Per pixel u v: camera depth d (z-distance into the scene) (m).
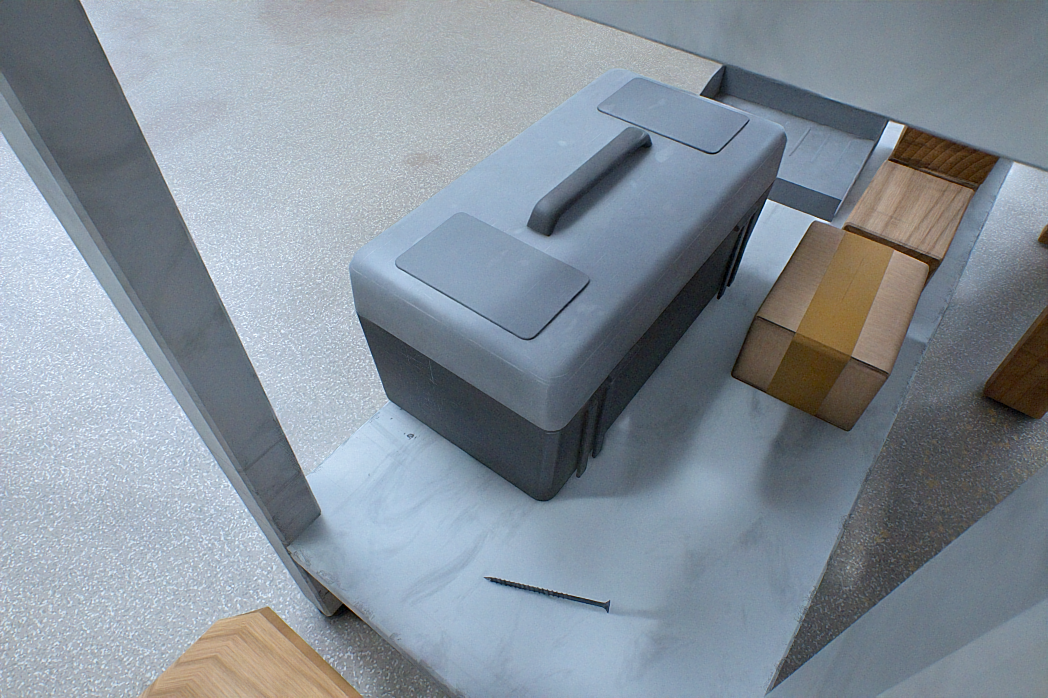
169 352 0.350
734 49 0.117
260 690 0.257
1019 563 0.105
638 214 0.536
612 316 0.464
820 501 0.570
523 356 0.439
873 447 0.606
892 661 0.136
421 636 0.492
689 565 0.531
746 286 0.741
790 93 0.957
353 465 0.585
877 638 0.154
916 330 0.702
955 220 0.700
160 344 0.344
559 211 0.512
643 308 0.493
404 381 0.570
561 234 0.518
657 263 0.500
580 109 0.639
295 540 0.539
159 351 0.353
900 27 0.100
